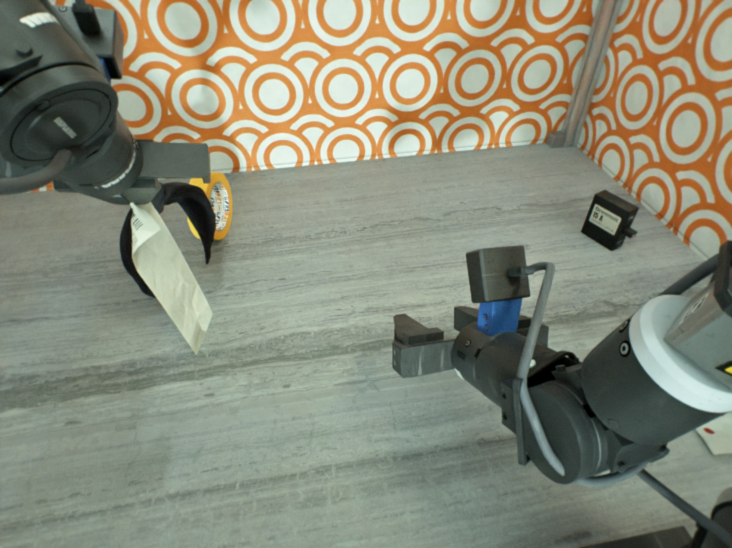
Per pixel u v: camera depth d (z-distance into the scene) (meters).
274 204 0.839
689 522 0.425
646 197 0.806
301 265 0.710
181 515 0.438
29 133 0.194
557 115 0.964
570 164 0.931
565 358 0.316
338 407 0.523
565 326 0.608
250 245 0.749
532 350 0.282
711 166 0.670
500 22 0.820
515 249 0.358
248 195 0.863
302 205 0.835
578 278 0.677
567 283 0.670
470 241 0.747
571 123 0.950
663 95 0.741
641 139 0.801
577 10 0.828
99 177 0.285
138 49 0.755
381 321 0.620
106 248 0.750
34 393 0.543
